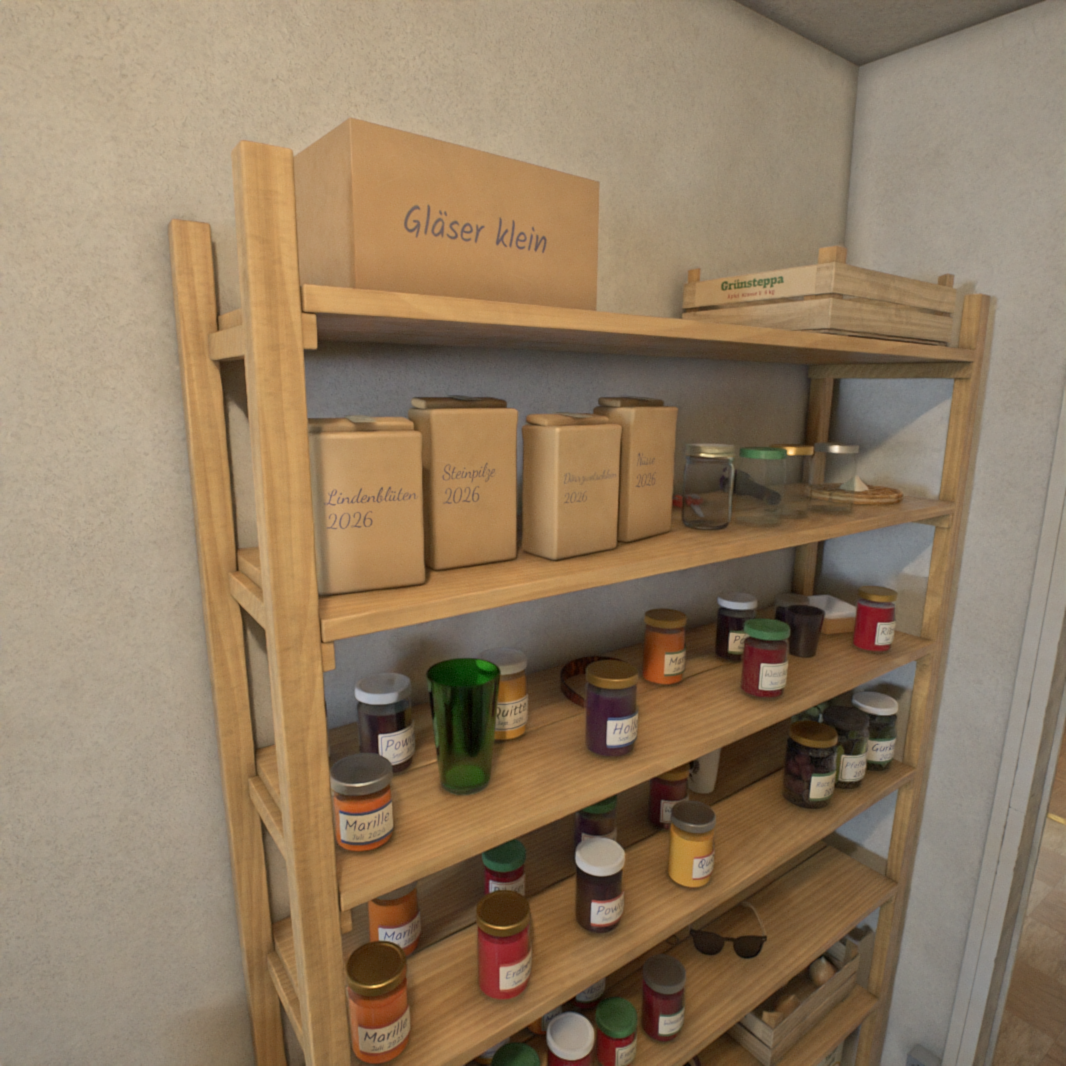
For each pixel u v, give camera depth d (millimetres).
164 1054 940
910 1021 1603
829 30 1293
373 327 695
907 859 1495
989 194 1276
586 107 1064
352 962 791
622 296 1174
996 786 1385
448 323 648
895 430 1477
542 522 827
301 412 566
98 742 824
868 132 1441
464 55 935
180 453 821
